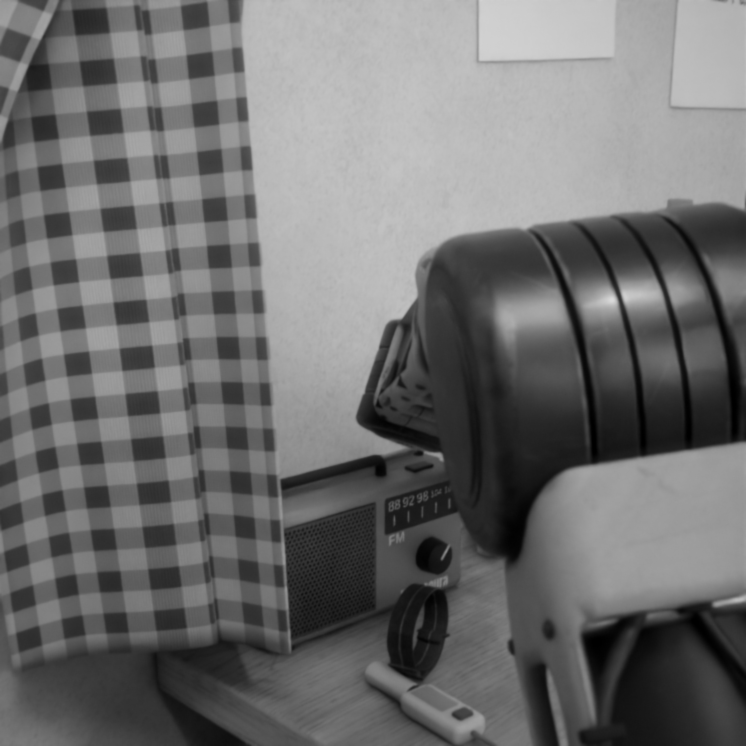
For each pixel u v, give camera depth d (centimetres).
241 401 74.2
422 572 95.6
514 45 106.9
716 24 130.3
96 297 72.9
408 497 92.9
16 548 74.1
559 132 114.2
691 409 34.4
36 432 73.5
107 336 73.5
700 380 34.3
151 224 72.2
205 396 75.6
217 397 75.2
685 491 34.0
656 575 33.2
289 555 85.7
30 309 71.5
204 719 94.9
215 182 72.6
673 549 33.5
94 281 72.7
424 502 94.2
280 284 92.5
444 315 37.5
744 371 34.4
